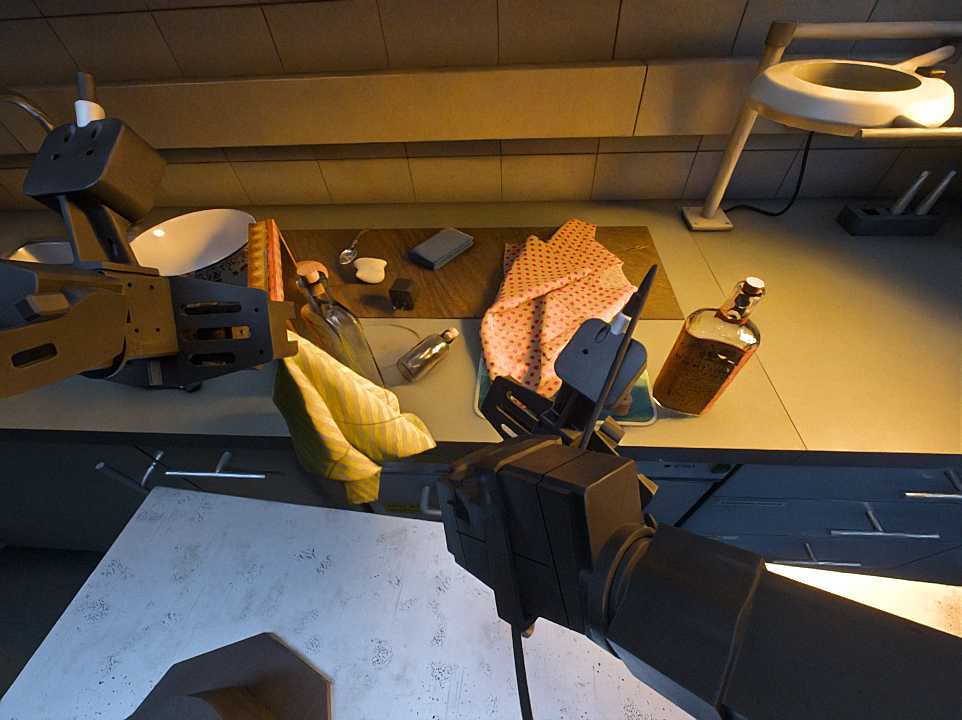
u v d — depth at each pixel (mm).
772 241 727
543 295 635
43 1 647
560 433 259
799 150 762
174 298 225
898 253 687
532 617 166
